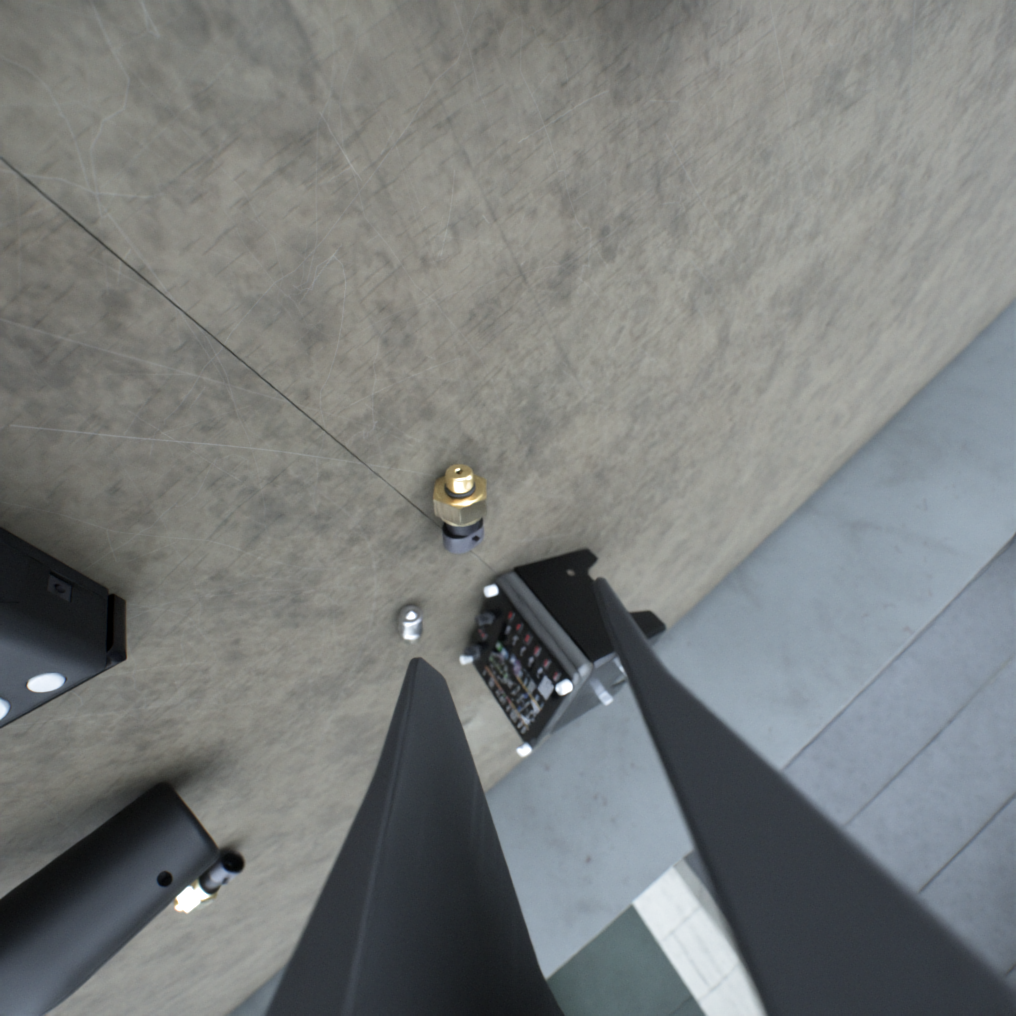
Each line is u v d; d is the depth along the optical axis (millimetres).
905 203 327
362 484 196
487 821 98
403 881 70
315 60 103
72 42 81
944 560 698
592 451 289
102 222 99
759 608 770
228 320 127
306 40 100
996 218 477
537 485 276
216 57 94
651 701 66
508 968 83
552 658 267
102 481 133
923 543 721
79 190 94
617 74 147
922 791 2157
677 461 375
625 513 378
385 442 189
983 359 827
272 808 341
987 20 244
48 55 80
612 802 710
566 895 671
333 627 246
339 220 128
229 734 250
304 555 201
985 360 824
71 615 131
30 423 114
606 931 2297
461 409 203
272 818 352
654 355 262
